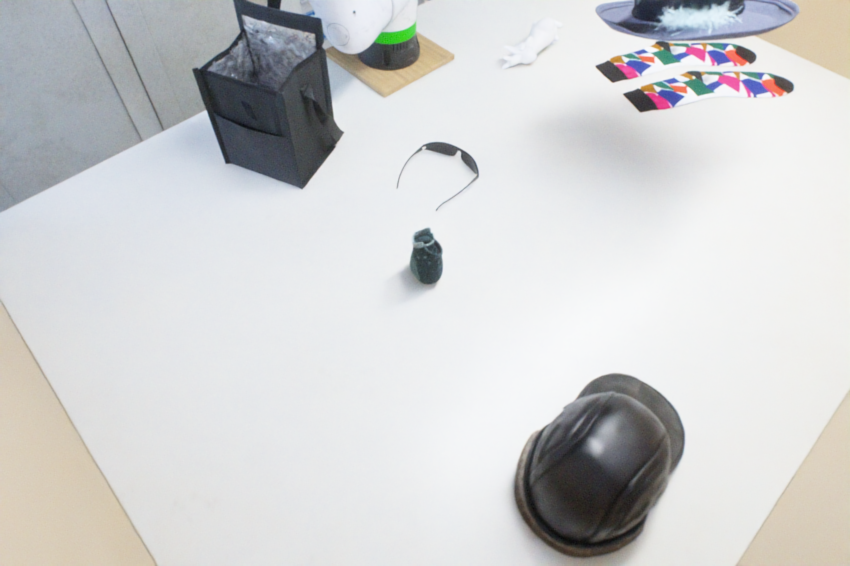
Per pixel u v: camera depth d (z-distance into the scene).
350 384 0.879
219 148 1.184
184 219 1.069
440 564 0.732
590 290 0.989
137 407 0.850
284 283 0.987
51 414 0.763
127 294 0.968
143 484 0.784
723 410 0.863
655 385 0.885
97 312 0.946
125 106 1.681
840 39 1.334
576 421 0.707
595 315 0.959
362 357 0.906
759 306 0.975
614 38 1.451
